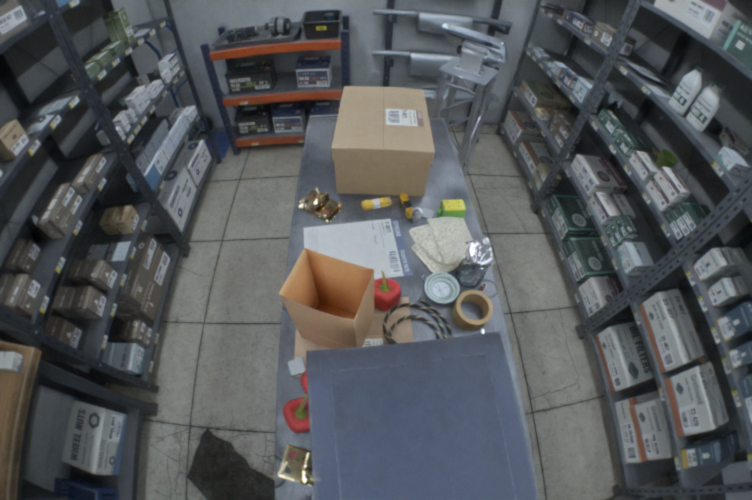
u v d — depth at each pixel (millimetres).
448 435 465
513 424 476
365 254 944
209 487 1224
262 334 1700
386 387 506
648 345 1191
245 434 1395
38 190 1051
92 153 1213
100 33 1266
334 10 1908
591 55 1919
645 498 1024
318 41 1818
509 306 1862
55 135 1118
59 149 1153
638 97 1567
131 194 1562
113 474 1015
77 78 847
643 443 1141
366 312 687
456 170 1171
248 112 2340
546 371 1639
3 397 566
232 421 1424
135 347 1376
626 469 1201
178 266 1906
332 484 417
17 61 757
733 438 744
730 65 867
